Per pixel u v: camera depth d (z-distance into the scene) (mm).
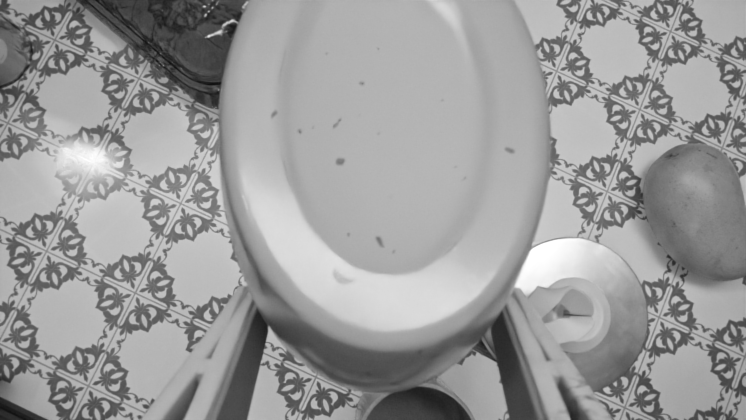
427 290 70
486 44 80
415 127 79
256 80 76
